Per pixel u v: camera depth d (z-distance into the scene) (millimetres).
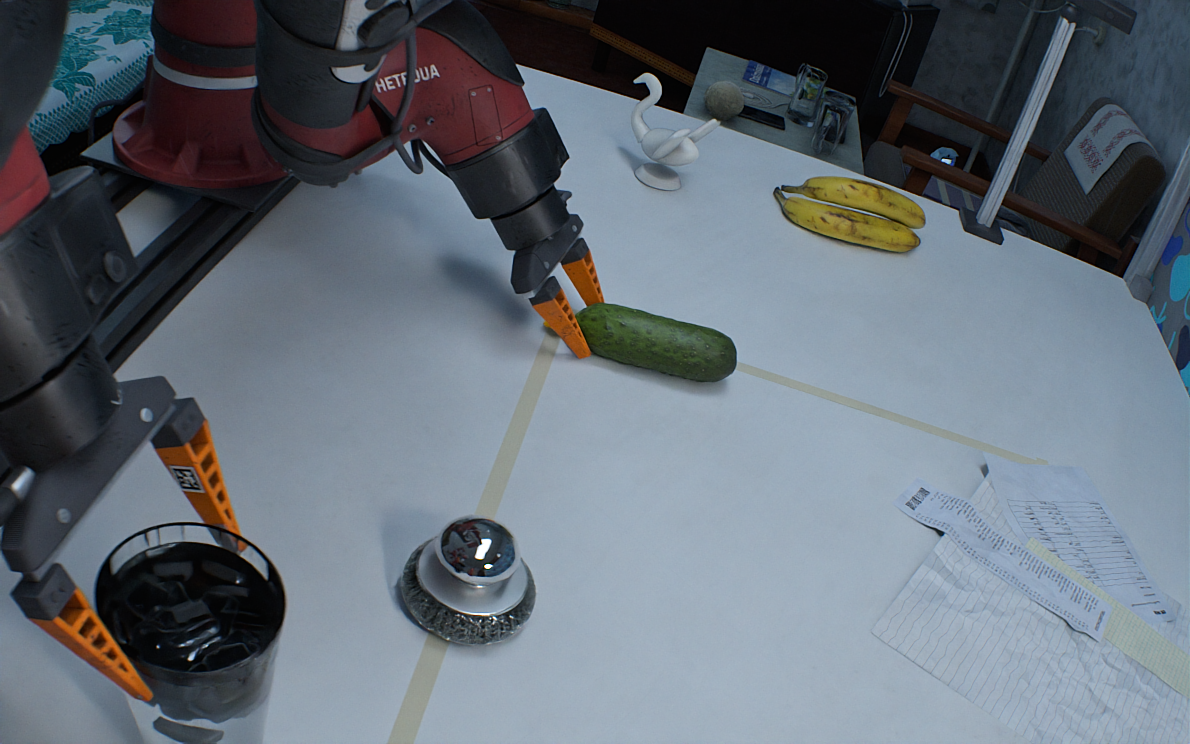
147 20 2331
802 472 837
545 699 600
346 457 720
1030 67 3867
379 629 609
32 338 322
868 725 638
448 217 1021
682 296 1011
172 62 836
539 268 825
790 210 1201
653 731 599
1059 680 705
